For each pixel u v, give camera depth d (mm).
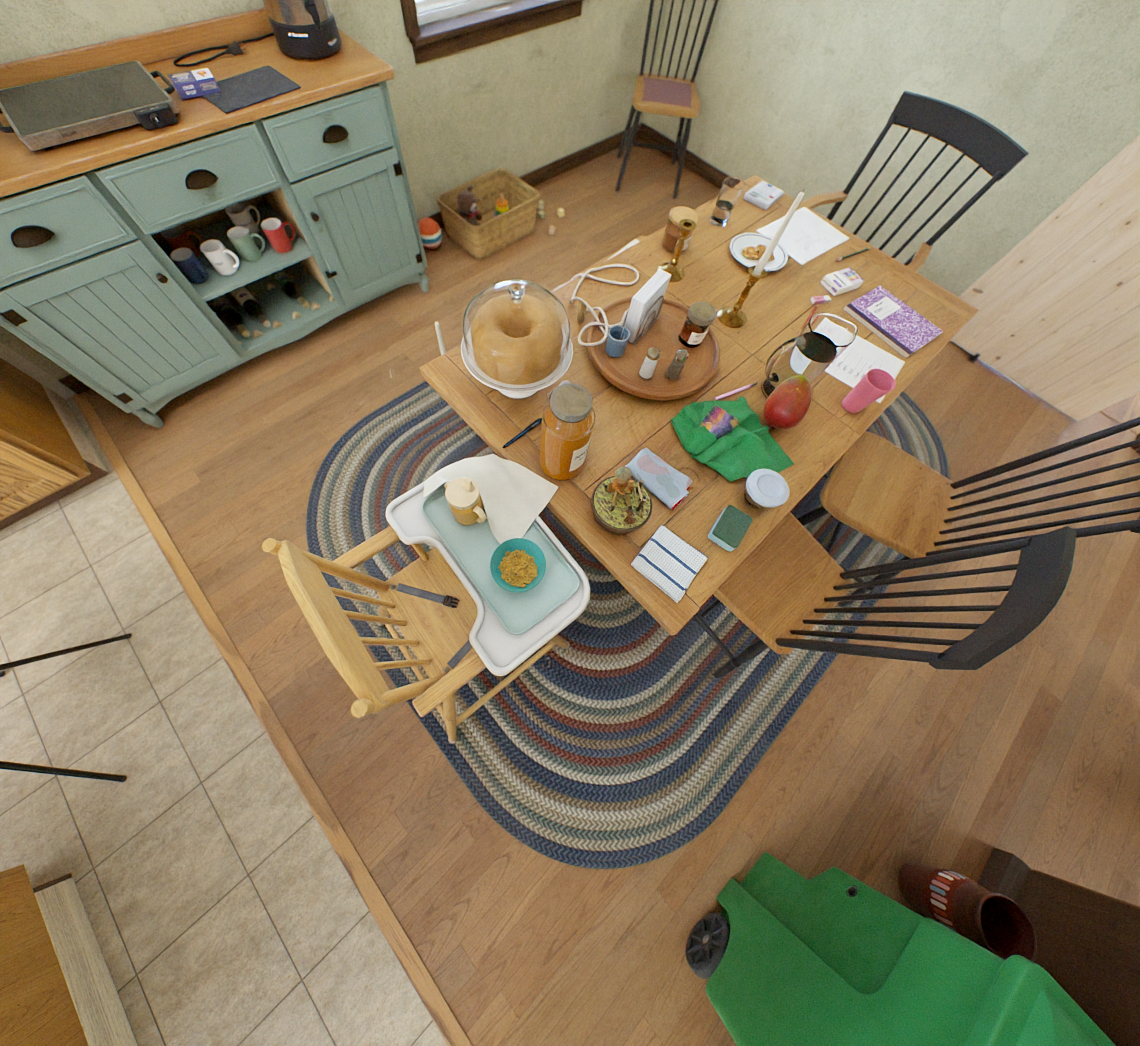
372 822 1304
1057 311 1998
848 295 1324
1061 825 1422
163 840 1253
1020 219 1965
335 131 1464
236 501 1710
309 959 1168
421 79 1912
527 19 2021
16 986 972
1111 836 1418
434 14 1836
